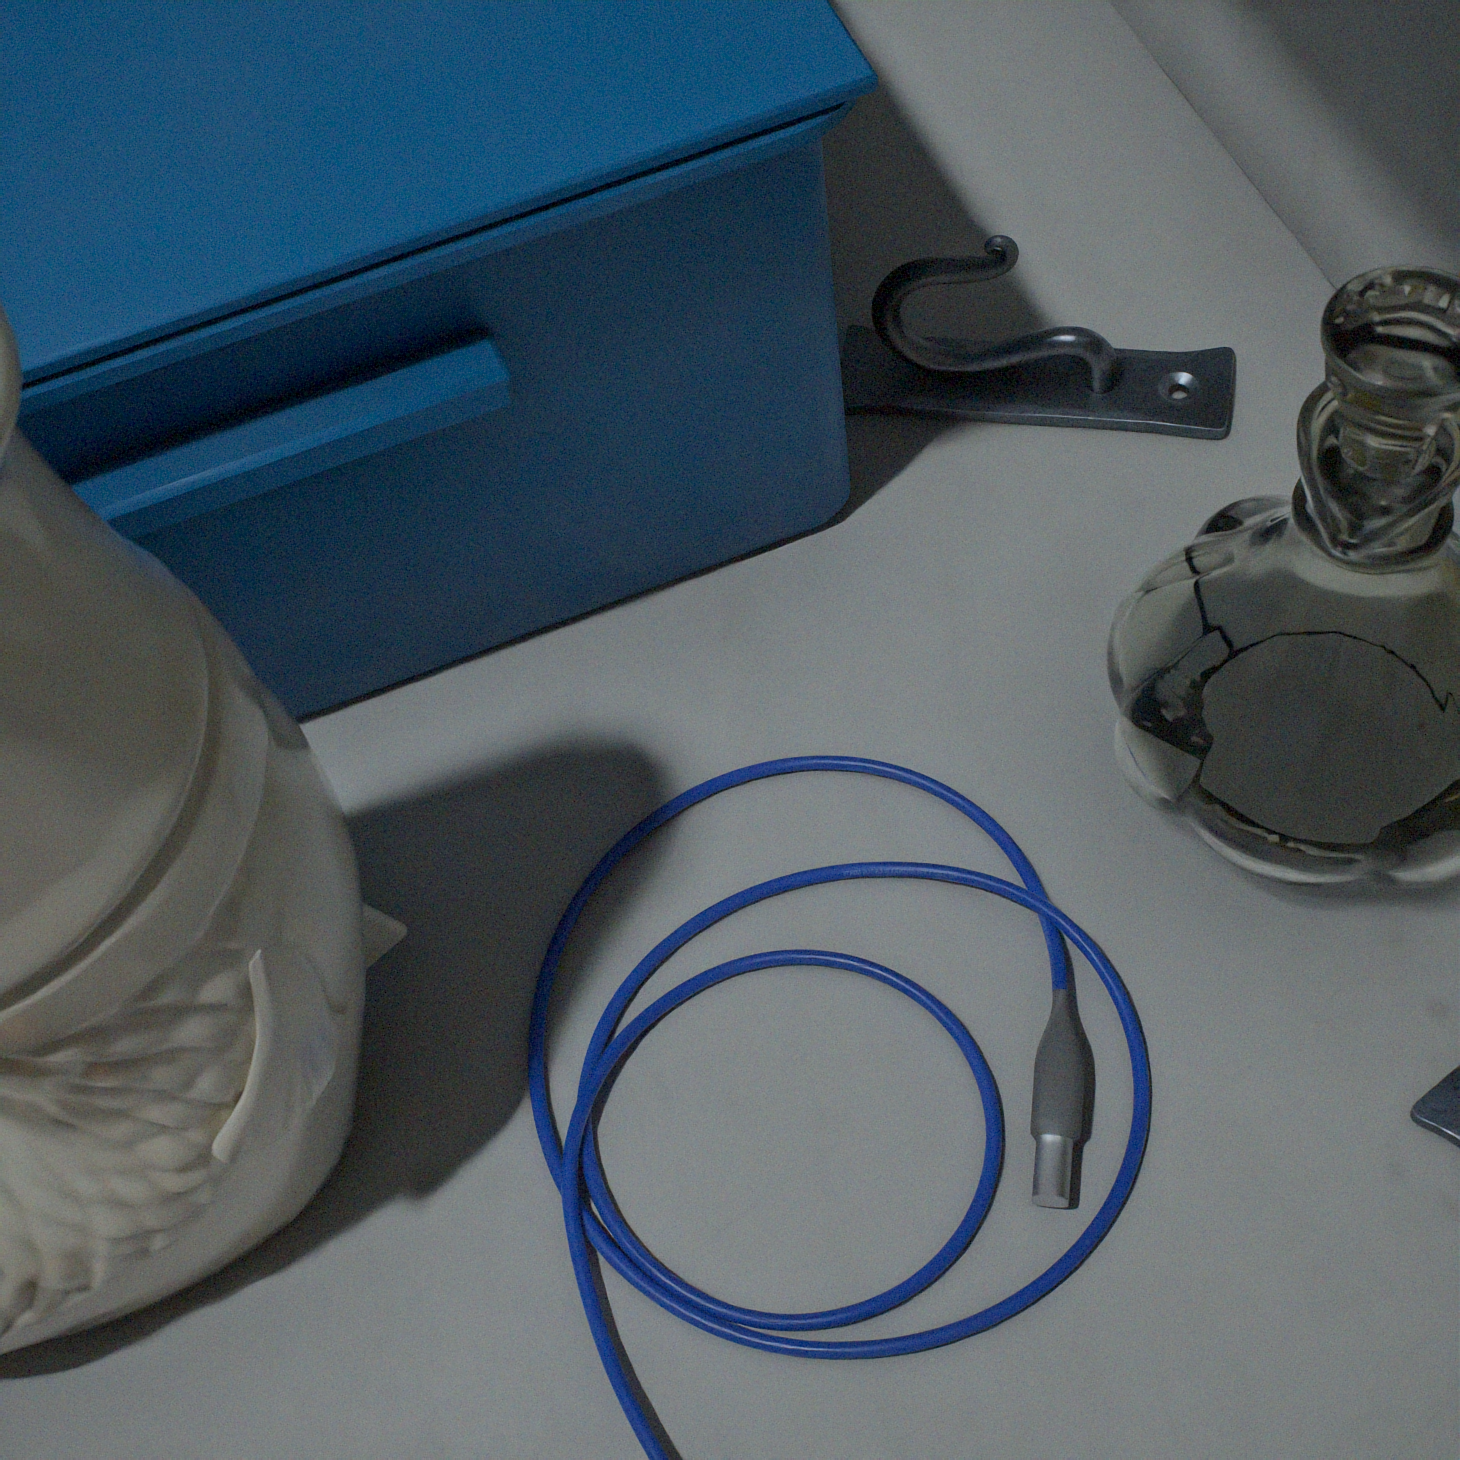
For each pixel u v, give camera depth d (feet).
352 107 1.577
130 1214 1.459
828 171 2.229
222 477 1.569
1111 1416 1.516
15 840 1.169
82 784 1.188
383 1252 1.631
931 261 1.925
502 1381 1.569
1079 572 1.920
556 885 1.793
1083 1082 1.627
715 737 1.859
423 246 1.519
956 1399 1.532
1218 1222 1.585
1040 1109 1.609
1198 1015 1.676
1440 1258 1.555
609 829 1.818
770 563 1.957
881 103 2.278
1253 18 2.034
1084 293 2.103
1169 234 2.136
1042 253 2.137
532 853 1.812
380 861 1.821
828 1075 1.677
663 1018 1.717
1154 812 1.779
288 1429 1.564
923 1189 1.619
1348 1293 1.548
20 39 1.656
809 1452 1.521
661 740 1.862
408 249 1.506
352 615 1.817
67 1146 1.427
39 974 1.225
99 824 1.208
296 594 1.772
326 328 1.569
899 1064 1.677
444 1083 1.703
